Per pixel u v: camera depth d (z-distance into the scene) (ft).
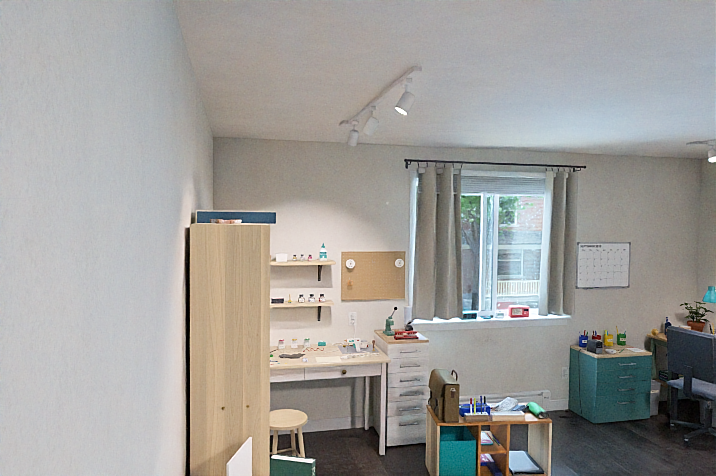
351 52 6.448
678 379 14.654
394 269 14.887
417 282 14.986
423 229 14.835
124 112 2.828
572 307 15.865
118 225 2.687
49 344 1.695
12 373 1.415
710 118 10.407
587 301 16.529
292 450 12.198
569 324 16.409
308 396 14.523
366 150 14.621
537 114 10.202
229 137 13.730
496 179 15.412
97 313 2.282
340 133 12.858
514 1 4.867
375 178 14.717
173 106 5.034
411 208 14.963
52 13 1.718
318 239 14.405
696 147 14.642
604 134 12.549
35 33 1.573
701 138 12.999
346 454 13.192
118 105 2.683
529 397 15.942
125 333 2.861
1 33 1.345
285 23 5.494
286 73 7.442
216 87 8.315
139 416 3.281
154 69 3.862
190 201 6.925
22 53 1.478
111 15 2.530
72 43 1.929
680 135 12.569
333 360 12.808
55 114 1.748
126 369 2.889
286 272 14.234
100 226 2.331
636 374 15.515
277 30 5.706
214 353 6.299
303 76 7.593
